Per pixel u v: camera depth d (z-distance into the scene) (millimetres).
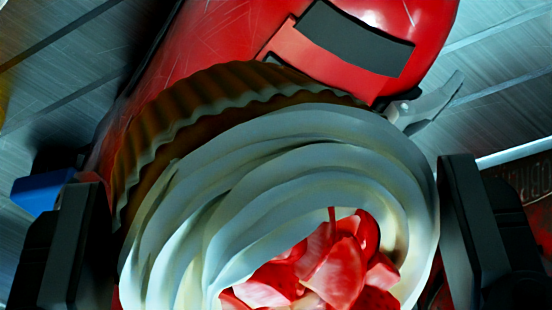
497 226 174
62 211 187
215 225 172
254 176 171
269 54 414
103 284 191
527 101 570
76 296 168
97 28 566
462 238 173
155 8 543
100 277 189
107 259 196
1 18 570
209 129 181
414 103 443
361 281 182
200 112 183
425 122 466
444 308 746
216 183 175
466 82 563
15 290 176
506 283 161
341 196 176
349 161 179
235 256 169
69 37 577
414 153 192
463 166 189
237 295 181
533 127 592
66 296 167
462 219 176
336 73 420
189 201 176
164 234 179
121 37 570
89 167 554
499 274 166
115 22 559
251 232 168
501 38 525
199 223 176
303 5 405
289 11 408
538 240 734
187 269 180
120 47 579
